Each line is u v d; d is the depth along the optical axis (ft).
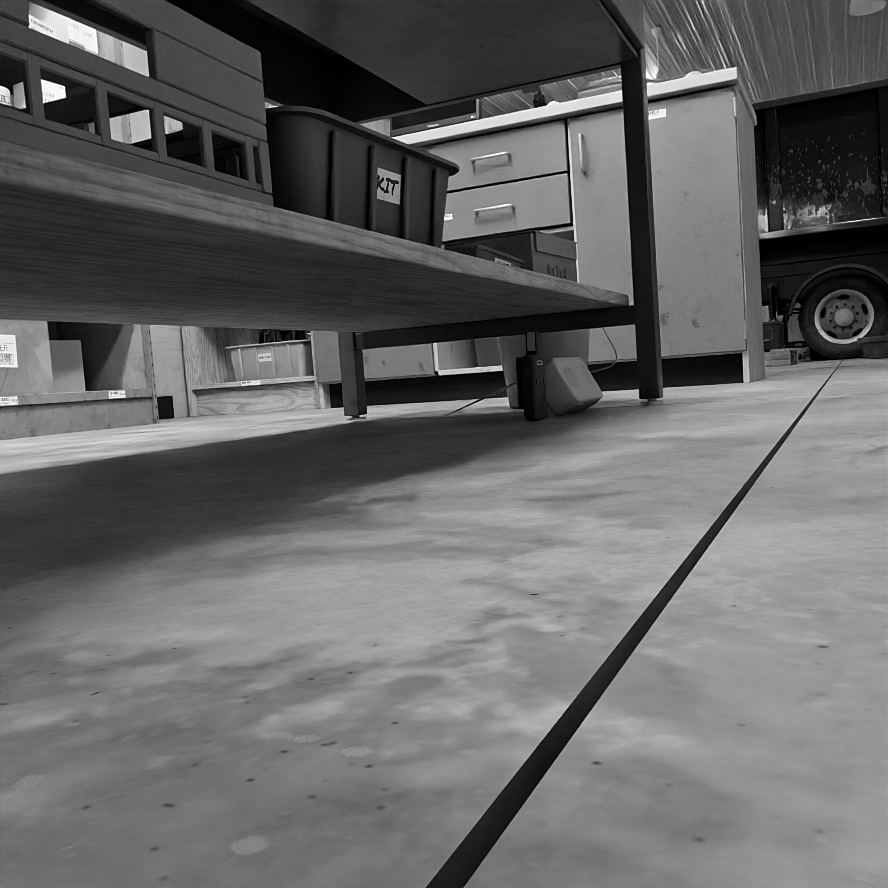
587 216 10.113
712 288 9.623
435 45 5.398
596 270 10.131
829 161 27.496
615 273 10.044
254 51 2.644
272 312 4.667
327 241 2.626
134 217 2.014
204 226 2.180
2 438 8.639
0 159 1.617
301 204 3.021
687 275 9.719
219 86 2.479
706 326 9.688
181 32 2.335
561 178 10.195
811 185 27.772
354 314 5.184
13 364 8.970
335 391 12.000
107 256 2.519
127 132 10.254
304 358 12.758
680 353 9.832
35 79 1.890
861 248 29.431
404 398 11.574
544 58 5.757
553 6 4.948
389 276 3.470
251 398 12.757
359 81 6.798
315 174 3.036
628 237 9.944
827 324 28.546
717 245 9.559
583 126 10.032
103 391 9.791
